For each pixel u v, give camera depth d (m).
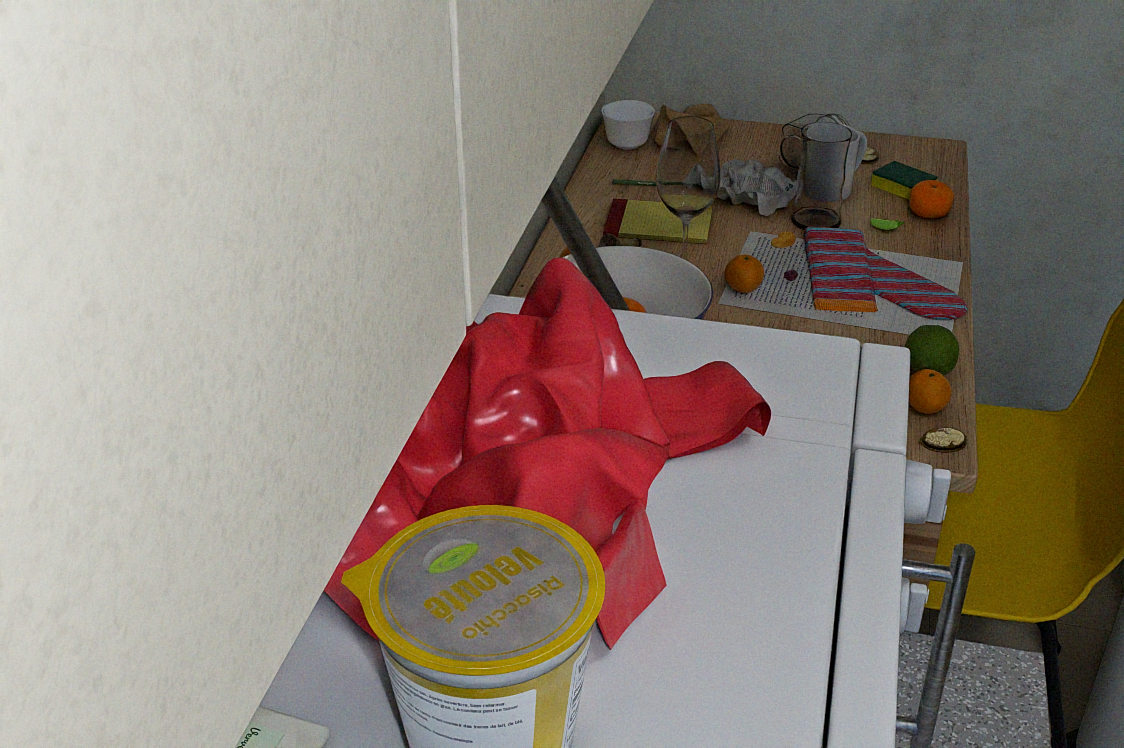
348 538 0.312
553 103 0.461
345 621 0.629
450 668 0.463
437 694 0.477
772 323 1.675
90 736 0.207
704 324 0.849
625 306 1.343
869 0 2.079
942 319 1.680
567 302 0.713
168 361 0.216
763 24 2.140
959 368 1.588
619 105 2.127
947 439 1.458
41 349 0.181
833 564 0.661
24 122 0.170
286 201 0.253
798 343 0.830
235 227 0.233
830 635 0.621
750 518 0.690
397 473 0.675
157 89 0.201
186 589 0.233
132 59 0.193
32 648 0.188
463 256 0.381
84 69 0.182
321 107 0.263
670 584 0.649
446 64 0.338
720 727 0.575
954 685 0.948
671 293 1.664
